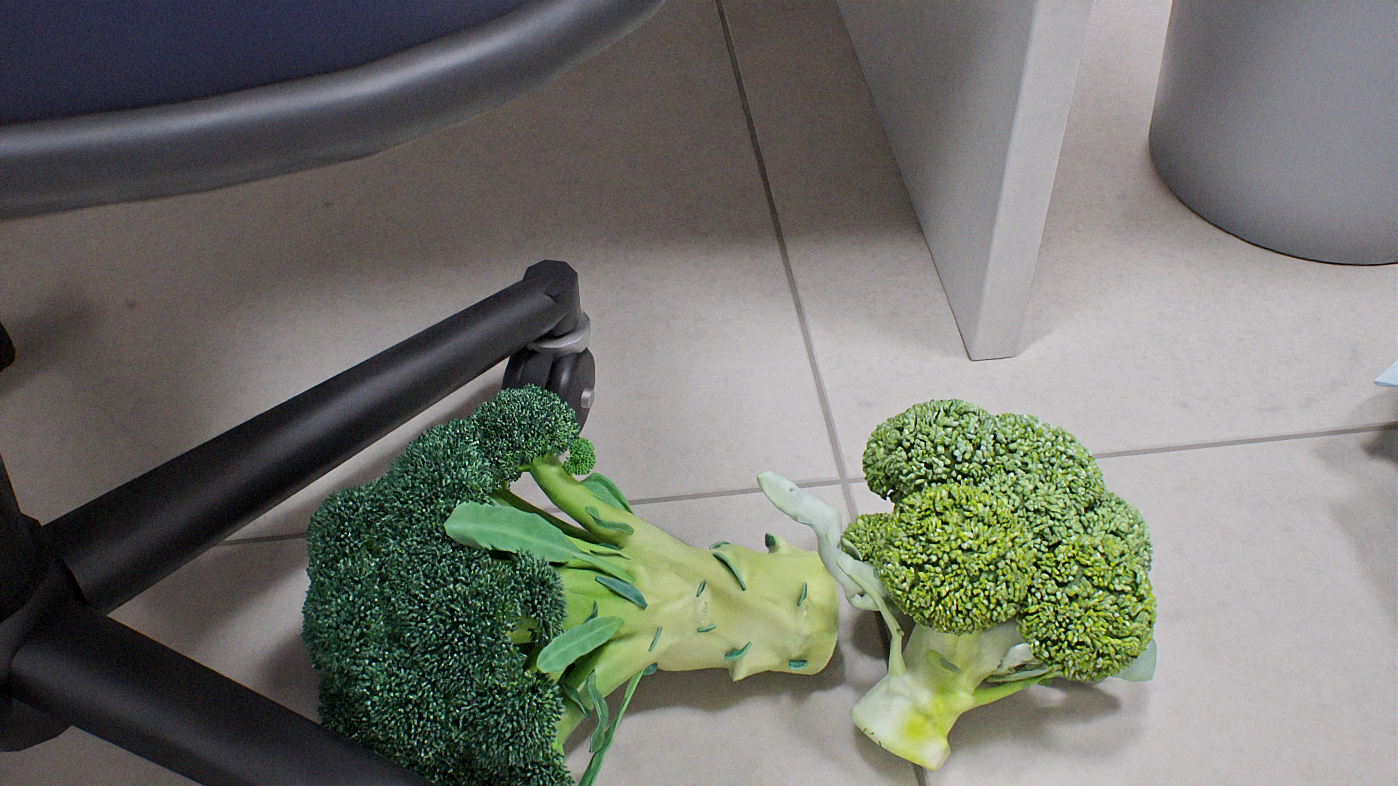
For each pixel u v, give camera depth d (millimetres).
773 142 857
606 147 855
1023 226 660
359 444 573
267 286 766
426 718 474
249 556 635
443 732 479
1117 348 728
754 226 800
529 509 569
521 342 629
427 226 802
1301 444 680
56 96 140
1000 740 567
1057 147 629
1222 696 581
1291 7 683
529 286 634
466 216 808
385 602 486
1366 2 659
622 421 693
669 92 896
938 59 728
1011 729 571
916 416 538
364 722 484
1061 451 529
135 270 776
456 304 755
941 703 534
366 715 484
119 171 141
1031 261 676
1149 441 682
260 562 633
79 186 141
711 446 681
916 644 540
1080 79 904
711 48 933
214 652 599
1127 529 537
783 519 649
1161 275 768
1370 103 694
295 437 550
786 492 499
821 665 566
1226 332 736
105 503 511
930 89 749
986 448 524
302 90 145
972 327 711
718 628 544
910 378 713
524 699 469
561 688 510
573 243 790
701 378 714
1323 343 730
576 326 661
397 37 149
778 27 951
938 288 762
